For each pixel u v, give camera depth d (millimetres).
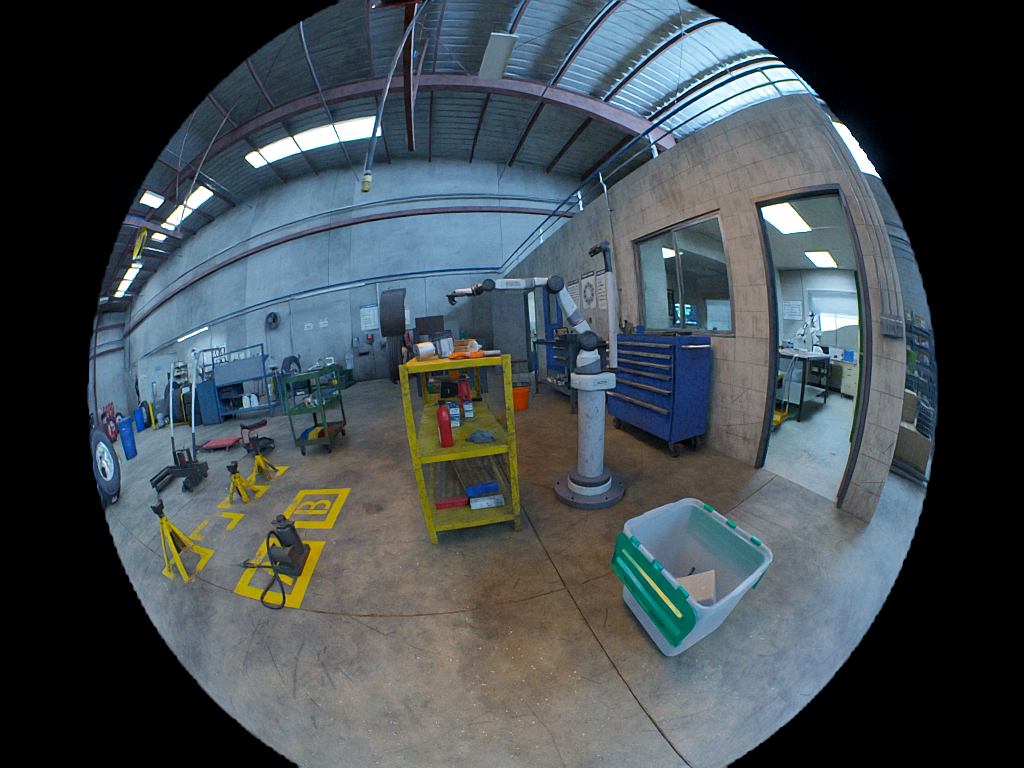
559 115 5366
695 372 2014
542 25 1820
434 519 1429
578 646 730
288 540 1039
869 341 581
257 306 7014
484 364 1280
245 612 573
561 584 1070
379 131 5429
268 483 1868
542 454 2514
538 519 1585
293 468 2230
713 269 5678
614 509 1593
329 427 2863
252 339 7174
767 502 1234
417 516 1642
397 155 7051
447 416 1378
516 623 872
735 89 1861
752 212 1287
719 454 2039
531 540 1401
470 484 1637
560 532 1446
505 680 606
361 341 8405
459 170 7992
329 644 632
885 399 470
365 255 7879
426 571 1171
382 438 3122
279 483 1901
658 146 4965
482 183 8302
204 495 1378
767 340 1500
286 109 2417
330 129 4451
